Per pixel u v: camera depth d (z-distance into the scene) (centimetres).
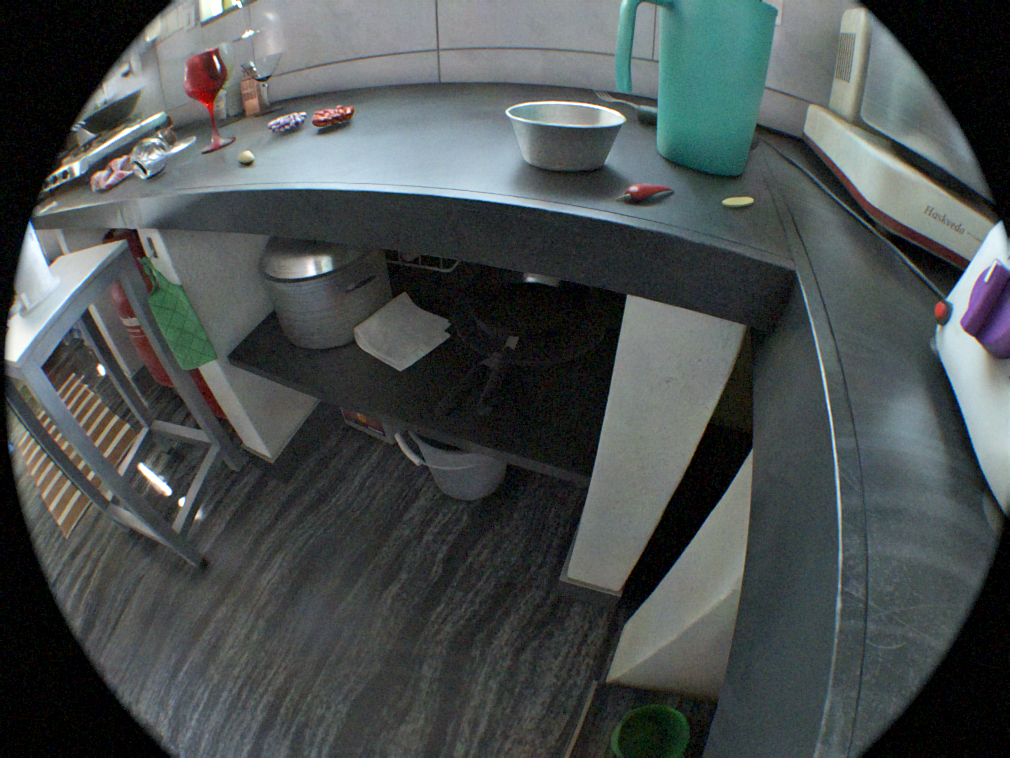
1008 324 11.1
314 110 71.7
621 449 51.6
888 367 20.3
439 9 69.5
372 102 69.9
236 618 80.4
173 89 98.4
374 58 81.2
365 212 37.3
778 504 21.6
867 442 16.7
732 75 31.5
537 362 77.3
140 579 81.7
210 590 84.2
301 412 109.7
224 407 92.4
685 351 39.4
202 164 53.6
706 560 42.9
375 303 82.3
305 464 112.8
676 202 33.7
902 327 23.2
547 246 33.9
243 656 74.0
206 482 92.7
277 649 76.8
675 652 47.9
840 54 42.8
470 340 82.2
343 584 90.1
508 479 111.1
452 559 95.9
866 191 33.8
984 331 13.1
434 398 73.0
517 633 83.9
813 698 10.1
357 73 85.0
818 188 42.1
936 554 12.0
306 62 85.0
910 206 29.1
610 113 38.4
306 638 79.8
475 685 75.5
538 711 71.5
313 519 101.4
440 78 81.6
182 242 62.3
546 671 77.8
